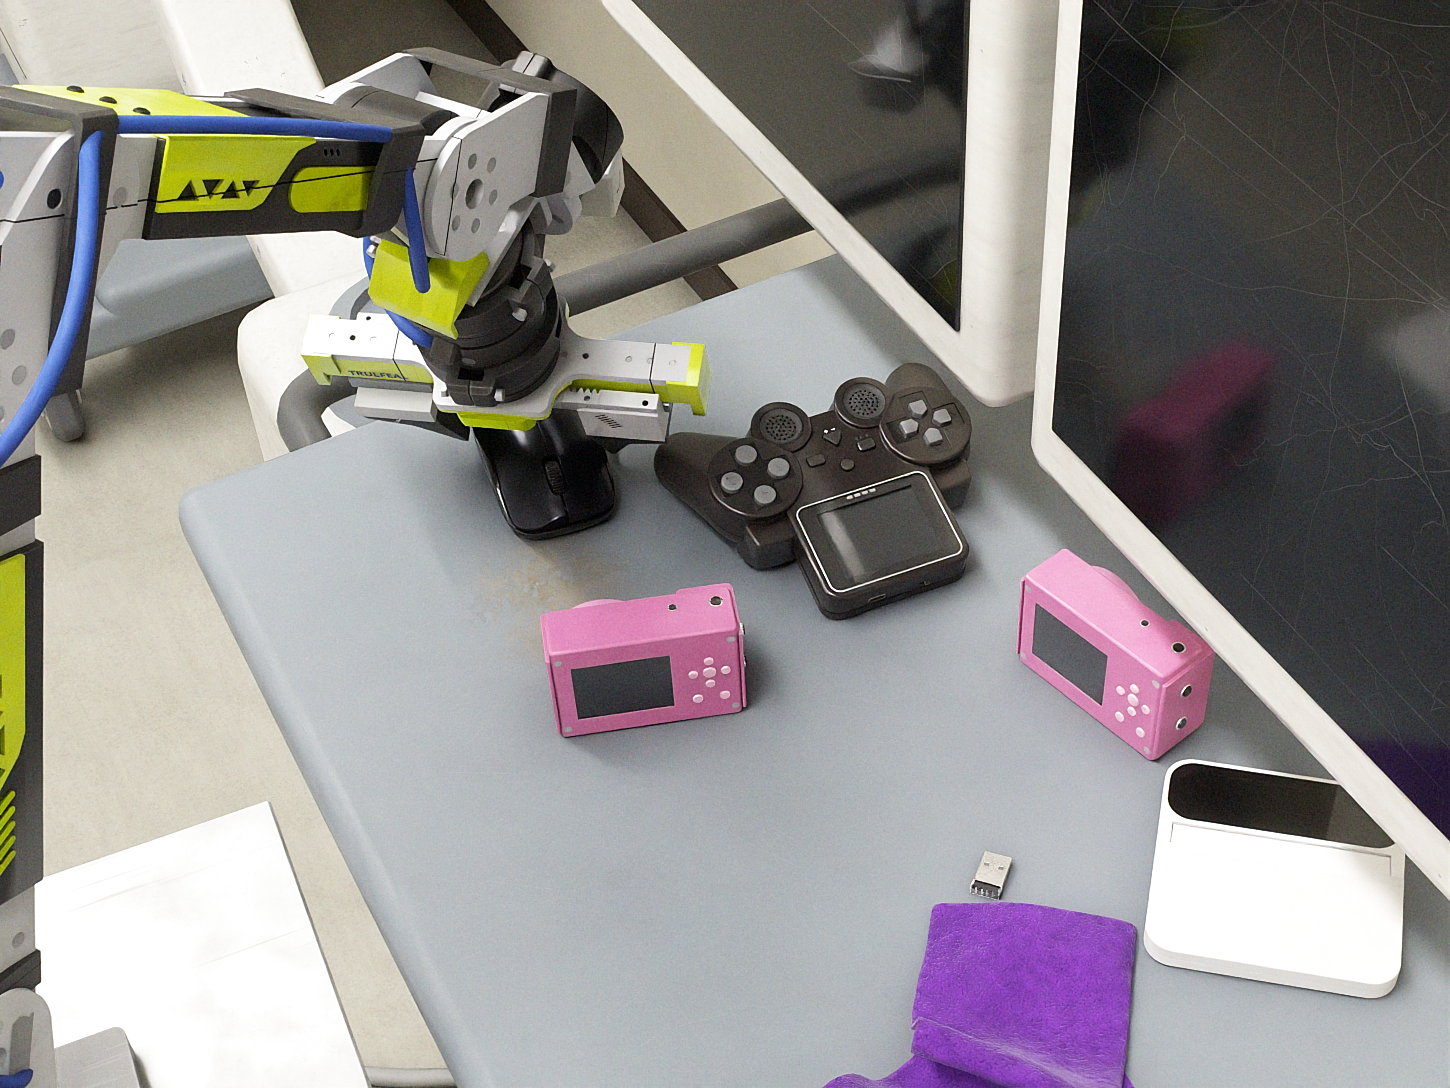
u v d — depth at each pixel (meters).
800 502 1.008
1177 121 0.688
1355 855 0.876
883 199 0.909
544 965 0.872
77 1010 0.928
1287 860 0.877
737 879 0.898
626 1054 0.841
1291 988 0.846
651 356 0.974
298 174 0.737
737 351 1.141
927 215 0.877
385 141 0.763
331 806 0.941
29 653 0.701
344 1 3.159
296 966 0.939
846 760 0.940
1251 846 0.883
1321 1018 0.836
